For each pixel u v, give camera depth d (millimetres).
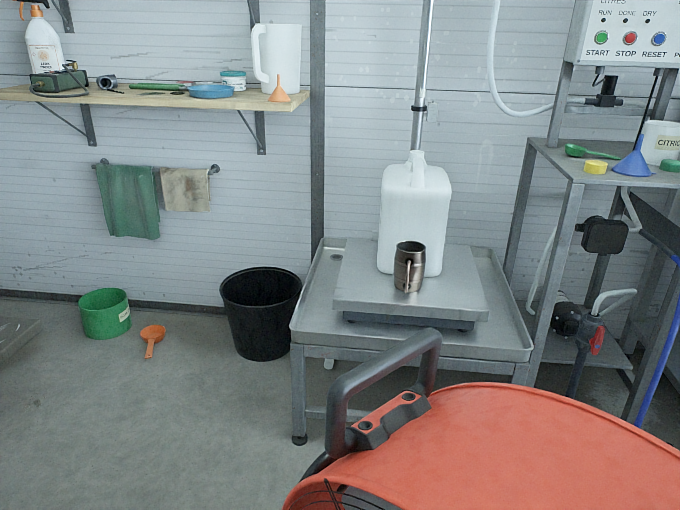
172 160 1716
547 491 411
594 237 1263
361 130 1593
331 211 1730
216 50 1537
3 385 1579
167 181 1673
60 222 1881
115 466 1305
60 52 1543
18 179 1821
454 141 1574
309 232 1776
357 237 1762
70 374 1634
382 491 438
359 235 1758
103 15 1531
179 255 1884
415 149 1499
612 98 1308
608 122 1495
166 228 1838
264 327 1625
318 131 1608
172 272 1922
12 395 1539
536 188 1609
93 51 1583
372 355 1220
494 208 1656
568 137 1528
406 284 1228
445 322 1269
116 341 1805
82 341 1800
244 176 1711
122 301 1816
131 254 1907
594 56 1156
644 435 463
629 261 1682
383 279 1348
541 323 1260
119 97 1334
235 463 1322
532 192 1617
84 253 1931
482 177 1614
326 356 1238
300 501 658
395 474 465
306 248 1806
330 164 1655
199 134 1663
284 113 1598
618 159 1244
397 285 1292
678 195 1488
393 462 488
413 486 439
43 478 1267
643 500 404
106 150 1729
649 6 1100
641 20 1113
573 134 1522
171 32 1529
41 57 1521
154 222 1751
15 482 1254
